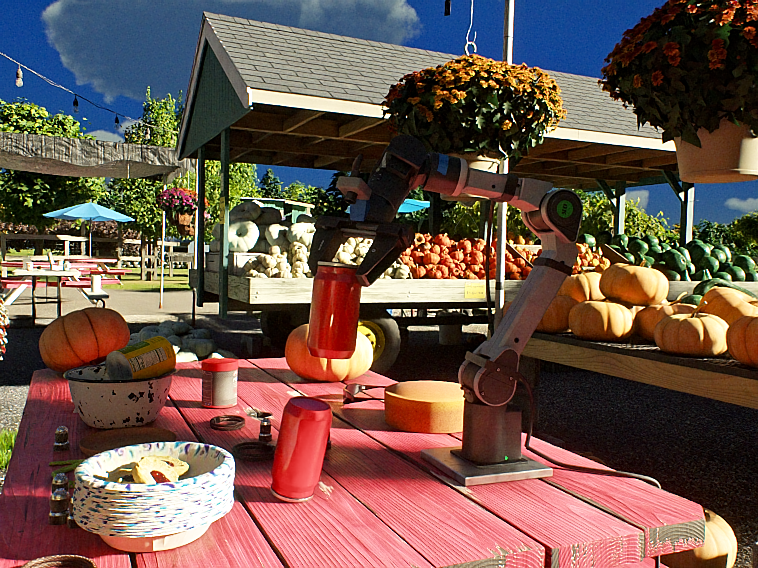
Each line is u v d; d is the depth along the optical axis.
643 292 2.805
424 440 1.216
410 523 0.837
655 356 2.454
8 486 0.944
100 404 1.218
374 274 0.910
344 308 0.886
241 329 9.272
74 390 1.233
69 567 0.708
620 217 8.532
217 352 5.585
